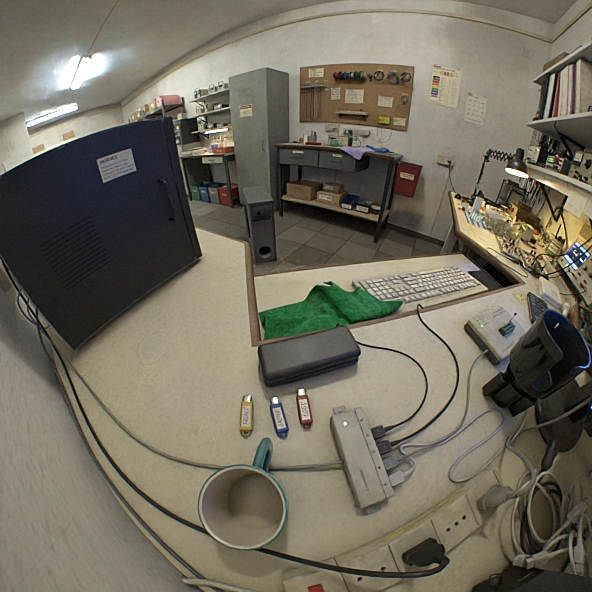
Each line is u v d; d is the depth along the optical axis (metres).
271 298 0.586
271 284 0.630
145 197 0.359
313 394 0.302
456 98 1.233
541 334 0.176
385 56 1.294
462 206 1.044
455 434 0.234
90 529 0.089
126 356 0.333
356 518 0.173
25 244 0.184
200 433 0.251
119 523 0.137
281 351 0.313
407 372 0.323
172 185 0.399
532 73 0.606
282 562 0.134
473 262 0.754
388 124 1.753
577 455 0.130
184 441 0.240
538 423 0.205
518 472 0.164
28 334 0.273
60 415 0.224
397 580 0.091
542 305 0.411
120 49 1.196
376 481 0.190
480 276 0.661
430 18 0.786
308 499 0.195
